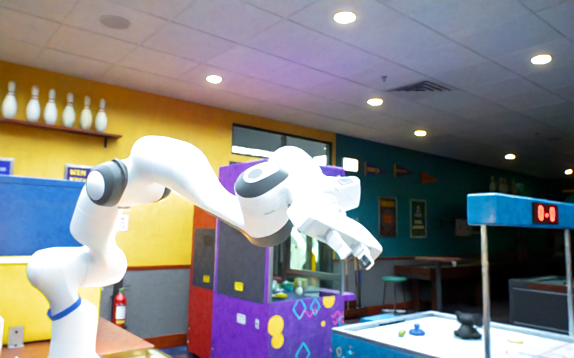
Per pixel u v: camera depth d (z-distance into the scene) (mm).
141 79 4695
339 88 4831
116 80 4748
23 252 2112
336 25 3339
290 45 3726
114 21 3344
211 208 990
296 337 3620
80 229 1139
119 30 3521
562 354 2272
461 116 5874
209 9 3141
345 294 4040
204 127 5571
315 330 3755
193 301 4798
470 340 2518
